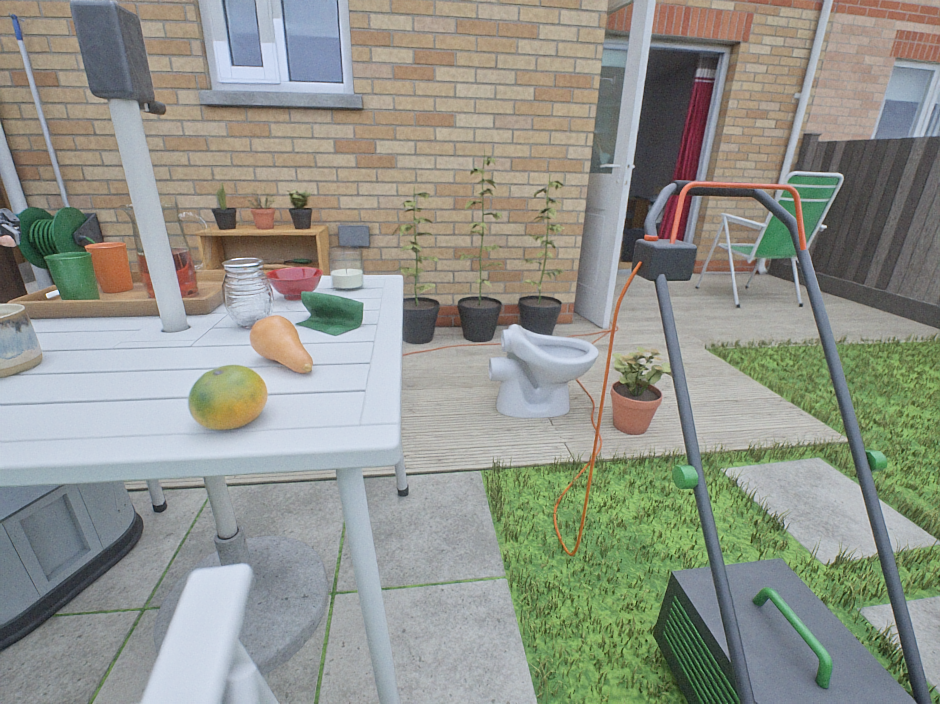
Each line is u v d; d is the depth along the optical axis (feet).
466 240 9.041
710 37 12.543
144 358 2.166
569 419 6.244
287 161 8.051
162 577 3.717
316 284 3.125
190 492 4.683
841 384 2.677
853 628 3.402
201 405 1.498
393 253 8.950
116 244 3.212
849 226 12.563
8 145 7.357
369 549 1.908
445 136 8.237
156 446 1.493
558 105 8.279
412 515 4.466
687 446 2.474
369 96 7.821
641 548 4.139
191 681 0.923
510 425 6.068
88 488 3.518
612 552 4.091
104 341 2.358
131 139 2.125
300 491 4.748
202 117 7.612
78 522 3.480
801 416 6.435
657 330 9.800
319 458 1.513
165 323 2.489
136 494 4.627
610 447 5.630
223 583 1.130
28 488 3.250
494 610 3.516
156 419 1.656
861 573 3.888
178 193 8.011
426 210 8.720
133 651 3.120
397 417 1.710
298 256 8.630
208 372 1.577
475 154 8.428
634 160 22.918
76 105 7.279
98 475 1.429
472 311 8.511
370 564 1.929
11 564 3.047
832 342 2.743
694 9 12.203
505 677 3.043
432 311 8.463
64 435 1.542
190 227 8.260
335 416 1.709
